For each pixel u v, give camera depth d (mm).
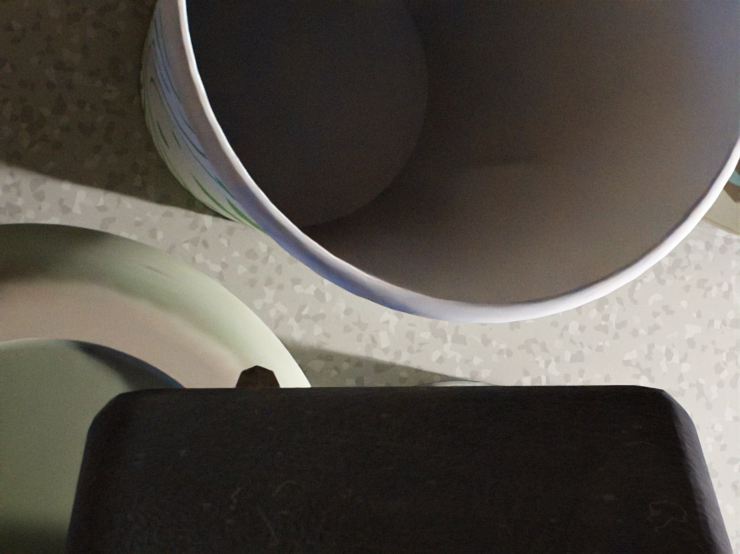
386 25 297
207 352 228
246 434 79
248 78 288
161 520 74
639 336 329
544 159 253
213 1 285
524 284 210
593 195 232
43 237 223
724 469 339
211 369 229
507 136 268
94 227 286
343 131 296
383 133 299
